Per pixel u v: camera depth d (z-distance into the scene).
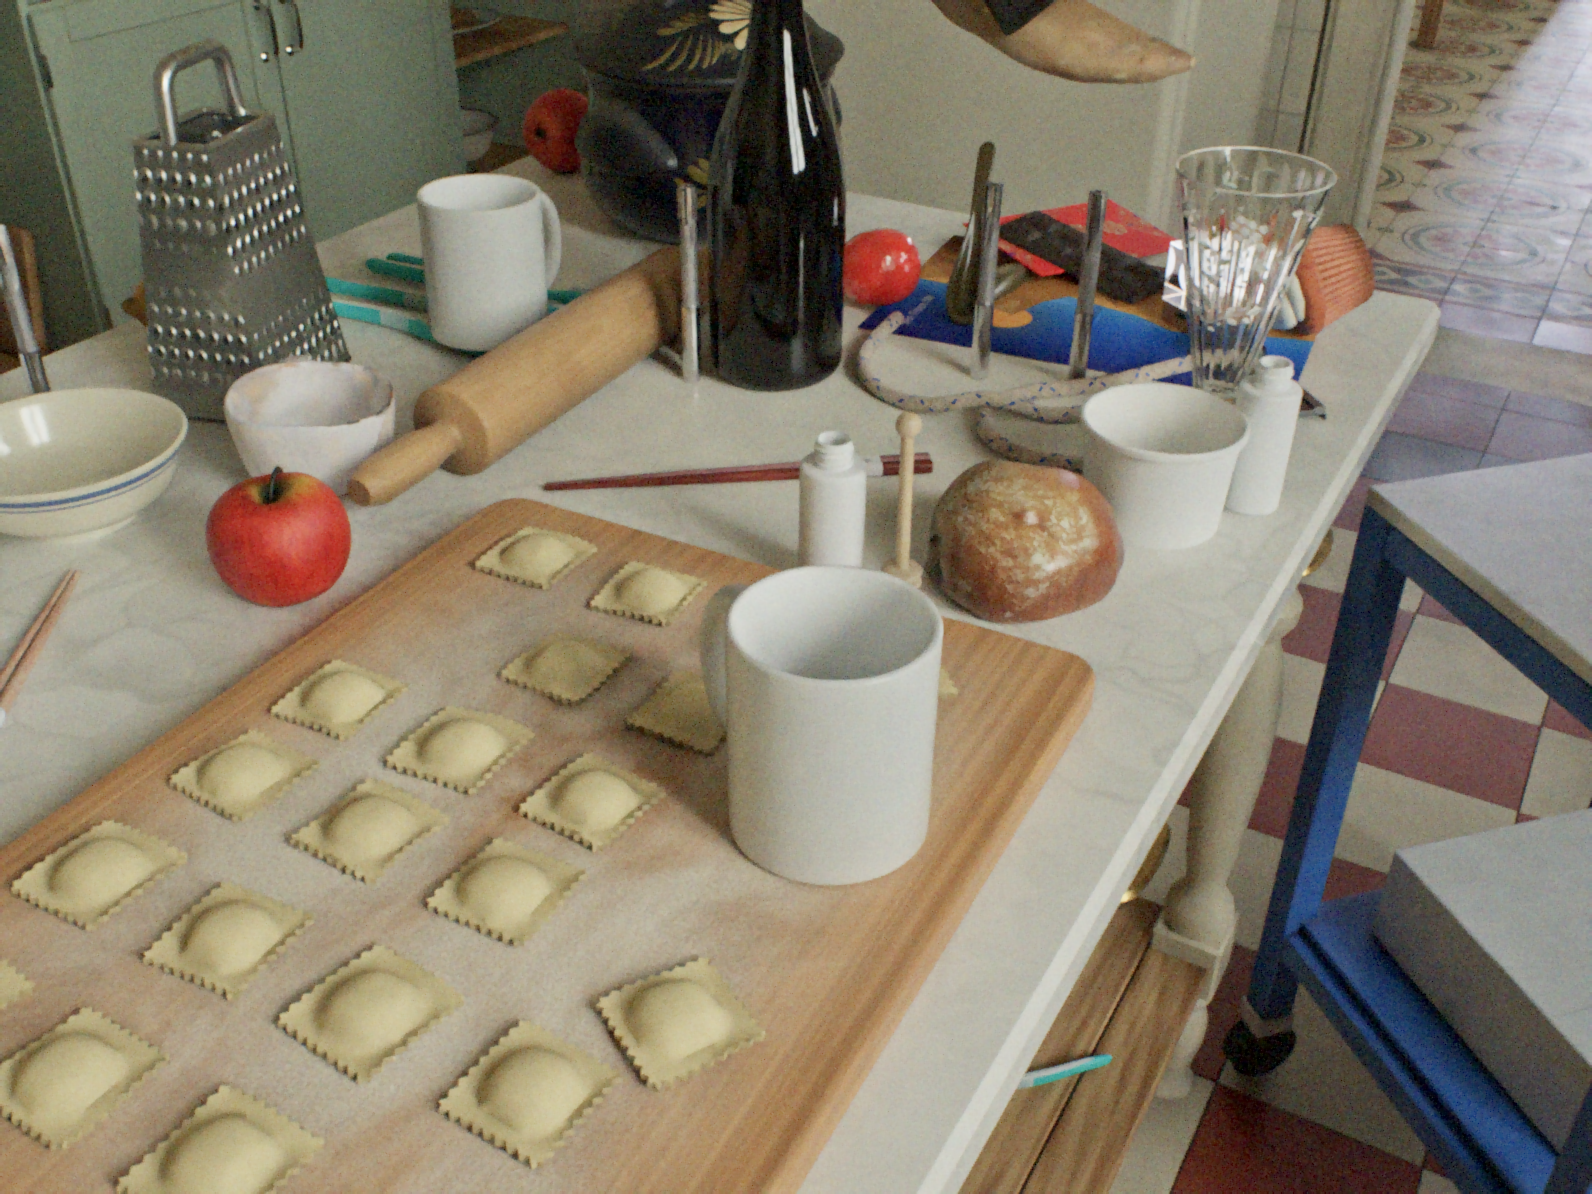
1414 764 1.987
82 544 0.831
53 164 2.519
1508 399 2.905
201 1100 0.499
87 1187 0.472
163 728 0.696
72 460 0.884
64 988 0.539
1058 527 0.755
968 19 0.992
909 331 1.080
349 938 0.560
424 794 0.628
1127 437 0.881
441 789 0.630
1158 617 0.778
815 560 0.772
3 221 2.661
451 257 0.989
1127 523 0.830
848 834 0.569
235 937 0.546
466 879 0.577
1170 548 0.833
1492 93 4.739
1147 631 0.767
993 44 0.991
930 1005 0.562
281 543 0.747
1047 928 0.595
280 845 0.601
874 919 0.570
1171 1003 1.380
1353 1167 1.473
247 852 0.598
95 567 0.811
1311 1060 1.581
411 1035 0.518
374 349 1.050
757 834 0.583
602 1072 0.506
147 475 0.814
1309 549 0.855
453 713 0.669
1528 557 1.128
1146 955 1.429
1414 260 3.522
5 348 2.740
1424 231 3.686
